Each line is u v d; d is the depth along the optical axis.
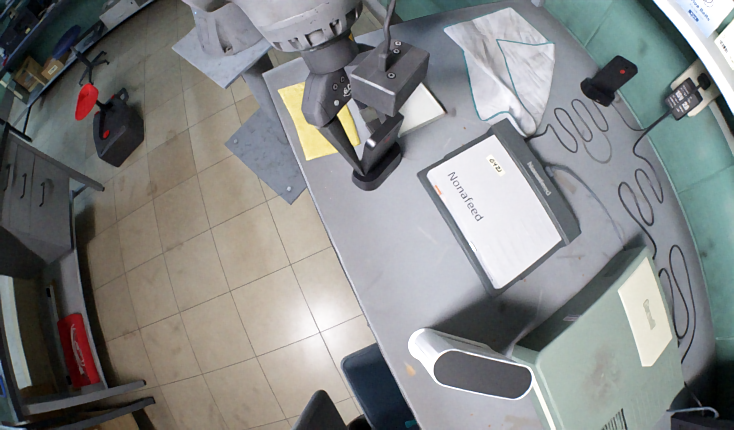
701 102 0.245
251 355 1.092
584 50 0.499
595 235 0.385
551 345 0.280
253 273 1.192
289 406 1.023
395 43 0.252
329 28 0.215
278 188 1.281
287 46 0.228
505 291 0.374
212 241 1.241
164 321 1.140
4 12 0.752
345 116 0.460
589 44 0.482
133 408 0.861
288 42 0.223
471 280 0.382
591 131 0.434
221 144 1.380
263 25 0.210
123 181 1.366
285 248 1.217
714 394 0.225
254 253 1.217
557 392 0.261
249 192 1.297
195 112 1.454
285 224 1.246
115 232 1.280
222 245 1.233
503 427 0.314
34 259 0.831
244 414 1.012
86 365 0.863
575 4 0.454
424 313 0.374
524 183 0.378
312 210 1.258
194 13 0.585
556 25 0.522
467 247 0.383
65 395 0.837
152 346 1.104
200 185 1.323
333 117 0.298
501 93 0.463
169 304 1.163
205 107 1.458
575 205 0.401
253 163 1.324
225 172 1.334
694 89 0.224
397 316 0.375
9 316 1.129
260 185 1.304
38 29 0.943
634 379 0.245
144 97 1.535
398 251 0.400
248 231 1.246
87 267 1.230
